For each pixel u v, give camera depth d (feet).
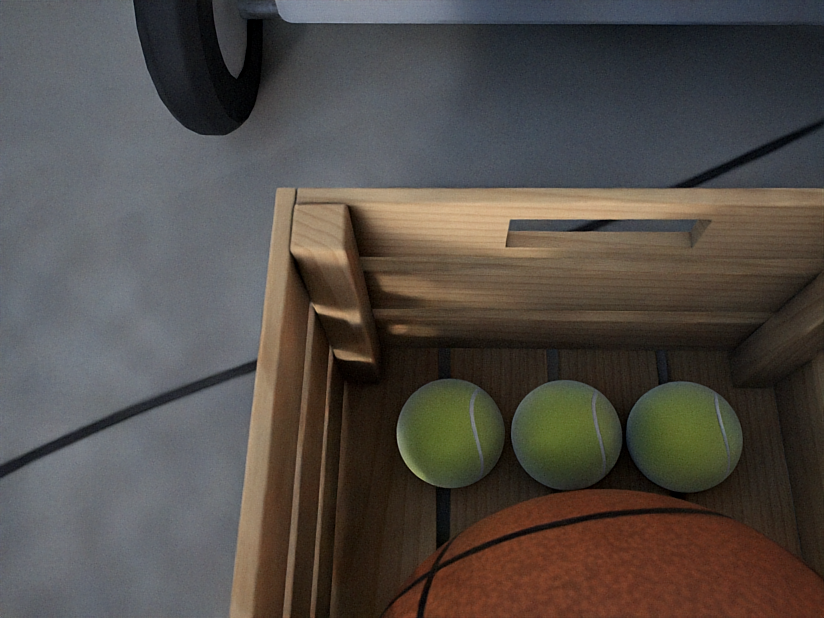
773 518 1.475
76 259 1.808
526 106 1.934
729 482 1.505
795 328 1.299
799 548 1.451
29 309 1.760
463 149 1.889
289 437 1.033
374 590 1.451
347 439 1.569
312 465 1.216
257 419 0.933
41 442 1.633
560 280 1.273
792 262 1.235
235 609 0.847
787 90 1.922
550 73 1.972
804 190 1.031
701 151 1.860
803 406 1.426
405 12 1.621
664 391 1.406
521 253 1.181
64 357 1.709
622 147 1.873
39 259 1.812
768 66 1.954
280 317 0.987
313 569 1.234
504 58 1.998
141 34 1.493
